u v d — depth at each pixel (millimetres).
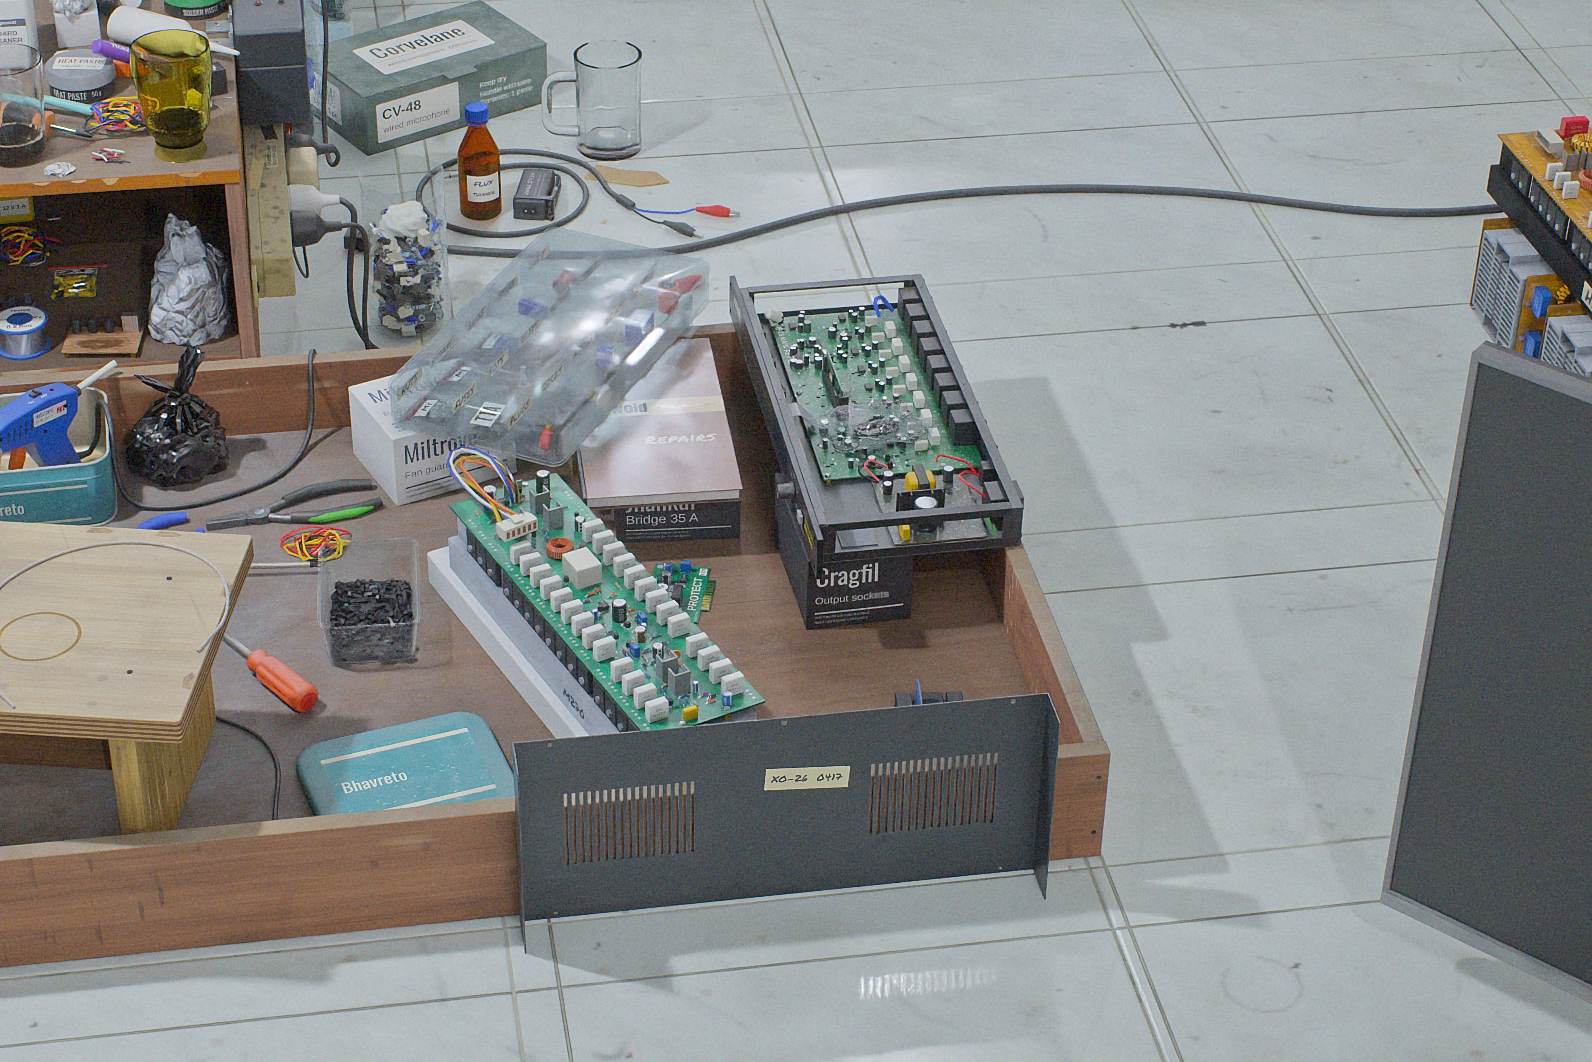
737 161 3829
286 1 3340
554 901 2631
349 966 2586
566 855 2612
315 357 3183
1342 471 3258
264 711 2815
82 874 2532
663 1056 2503
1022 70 4062
